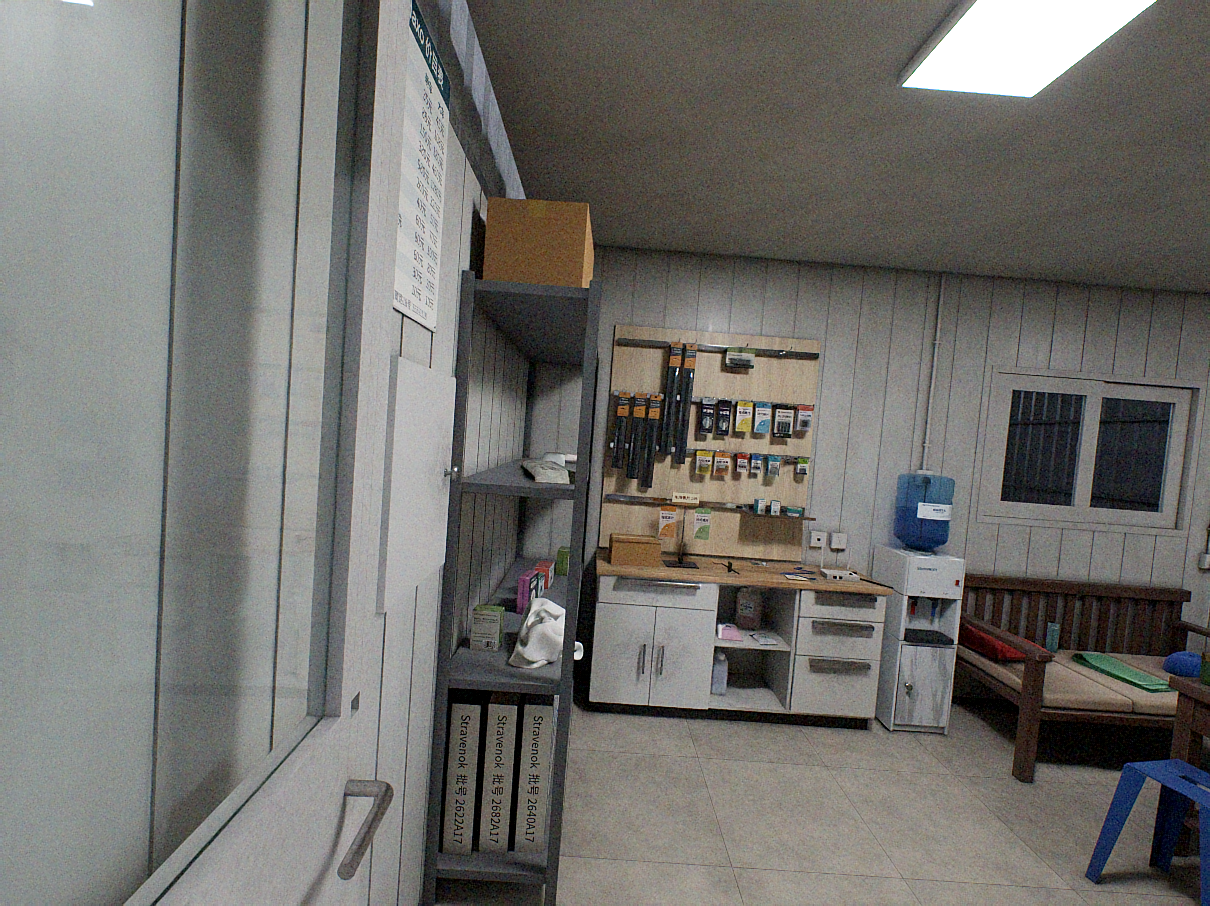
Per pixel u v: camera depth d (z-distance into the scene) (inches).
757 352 115.50
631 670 103.75
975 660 110.37
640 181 85.90
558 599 90.53
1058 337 118.14
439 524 46.70
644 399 111.91
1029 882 70.98
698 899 64.48
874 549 119.92
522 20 53.85
